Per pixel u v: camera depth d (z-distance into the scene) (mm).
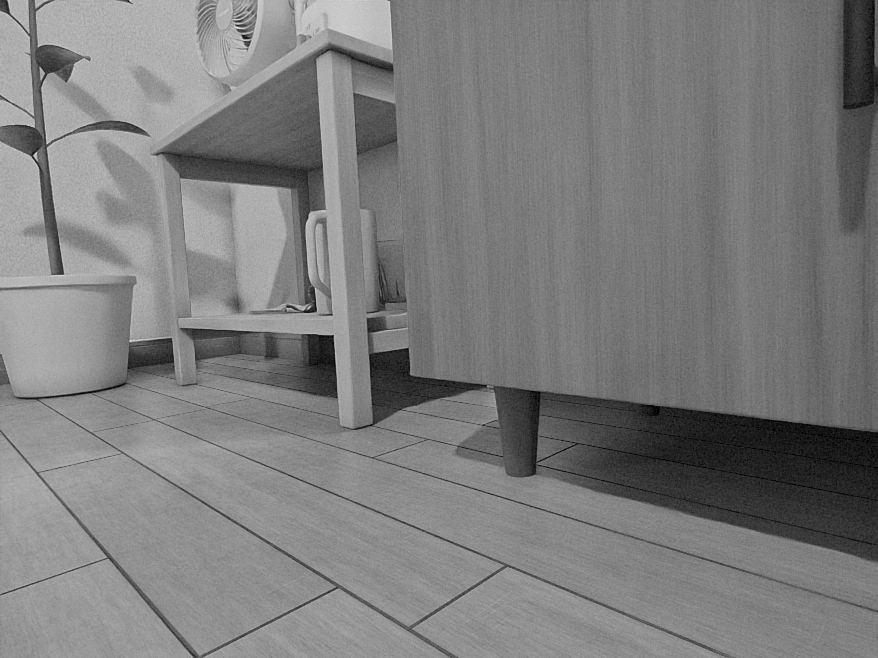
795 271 254
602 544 331
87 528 394
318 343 1225
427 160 419
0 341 958
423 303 436
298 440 601
